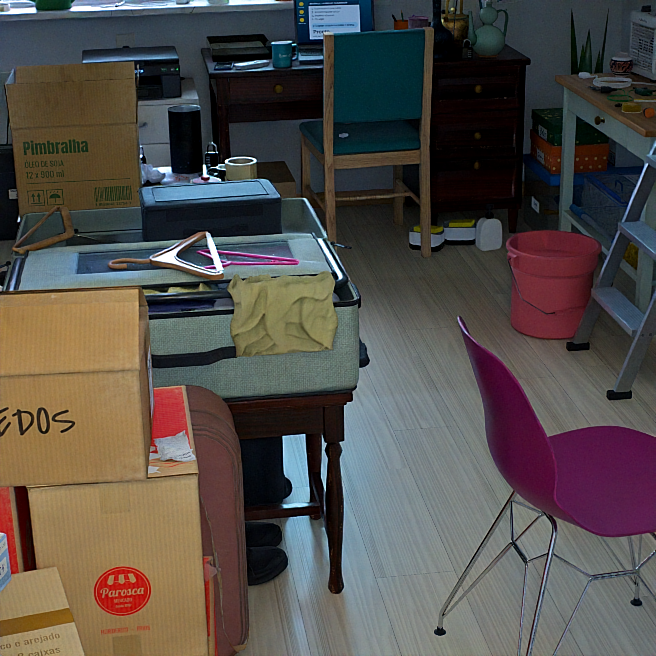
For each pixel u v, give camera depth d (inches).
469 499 141.95
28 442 85.02
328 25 223.28
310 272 115.84
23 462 85.48
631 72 209.01
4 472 85.62
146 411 88.93
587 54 237.21
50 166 147.35
